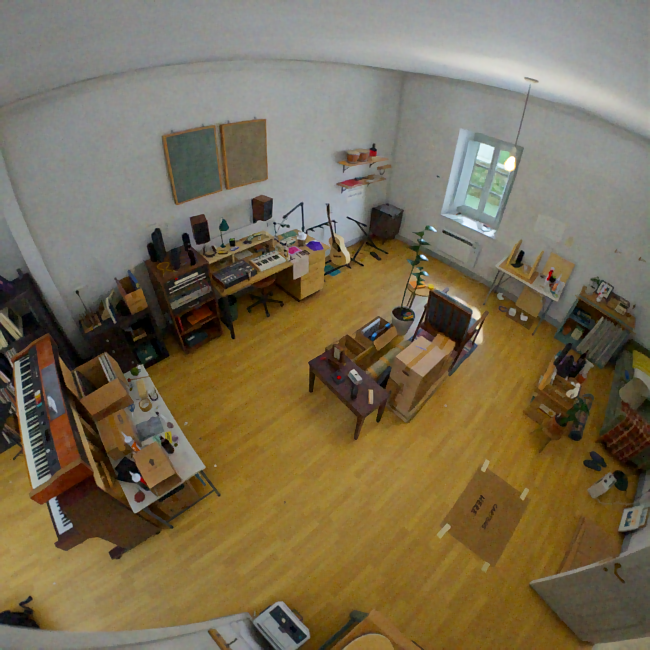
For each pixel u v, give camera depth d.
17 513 1.994
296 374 3.513
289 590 1.940
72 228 2.450
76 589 1.666
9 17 0.204
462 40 0.761
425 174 4.857
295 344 3.847
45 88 1.423
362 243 5.229
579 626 1.357
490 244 4.576
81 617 1.502
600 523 2.108
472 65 1.436
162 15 0.511
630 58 0.309
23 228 2.030
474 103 3.659
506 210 4.121
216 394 3.266
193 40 0.994
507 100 3.304
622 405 2.643
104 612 1.590
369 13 0.601
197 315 3.632
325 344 3.863
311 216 4.629
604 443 2.760
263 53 1.958
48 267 2.444
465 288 4.854
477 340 3.986
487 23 0.485
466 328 3.191
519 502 2.402
